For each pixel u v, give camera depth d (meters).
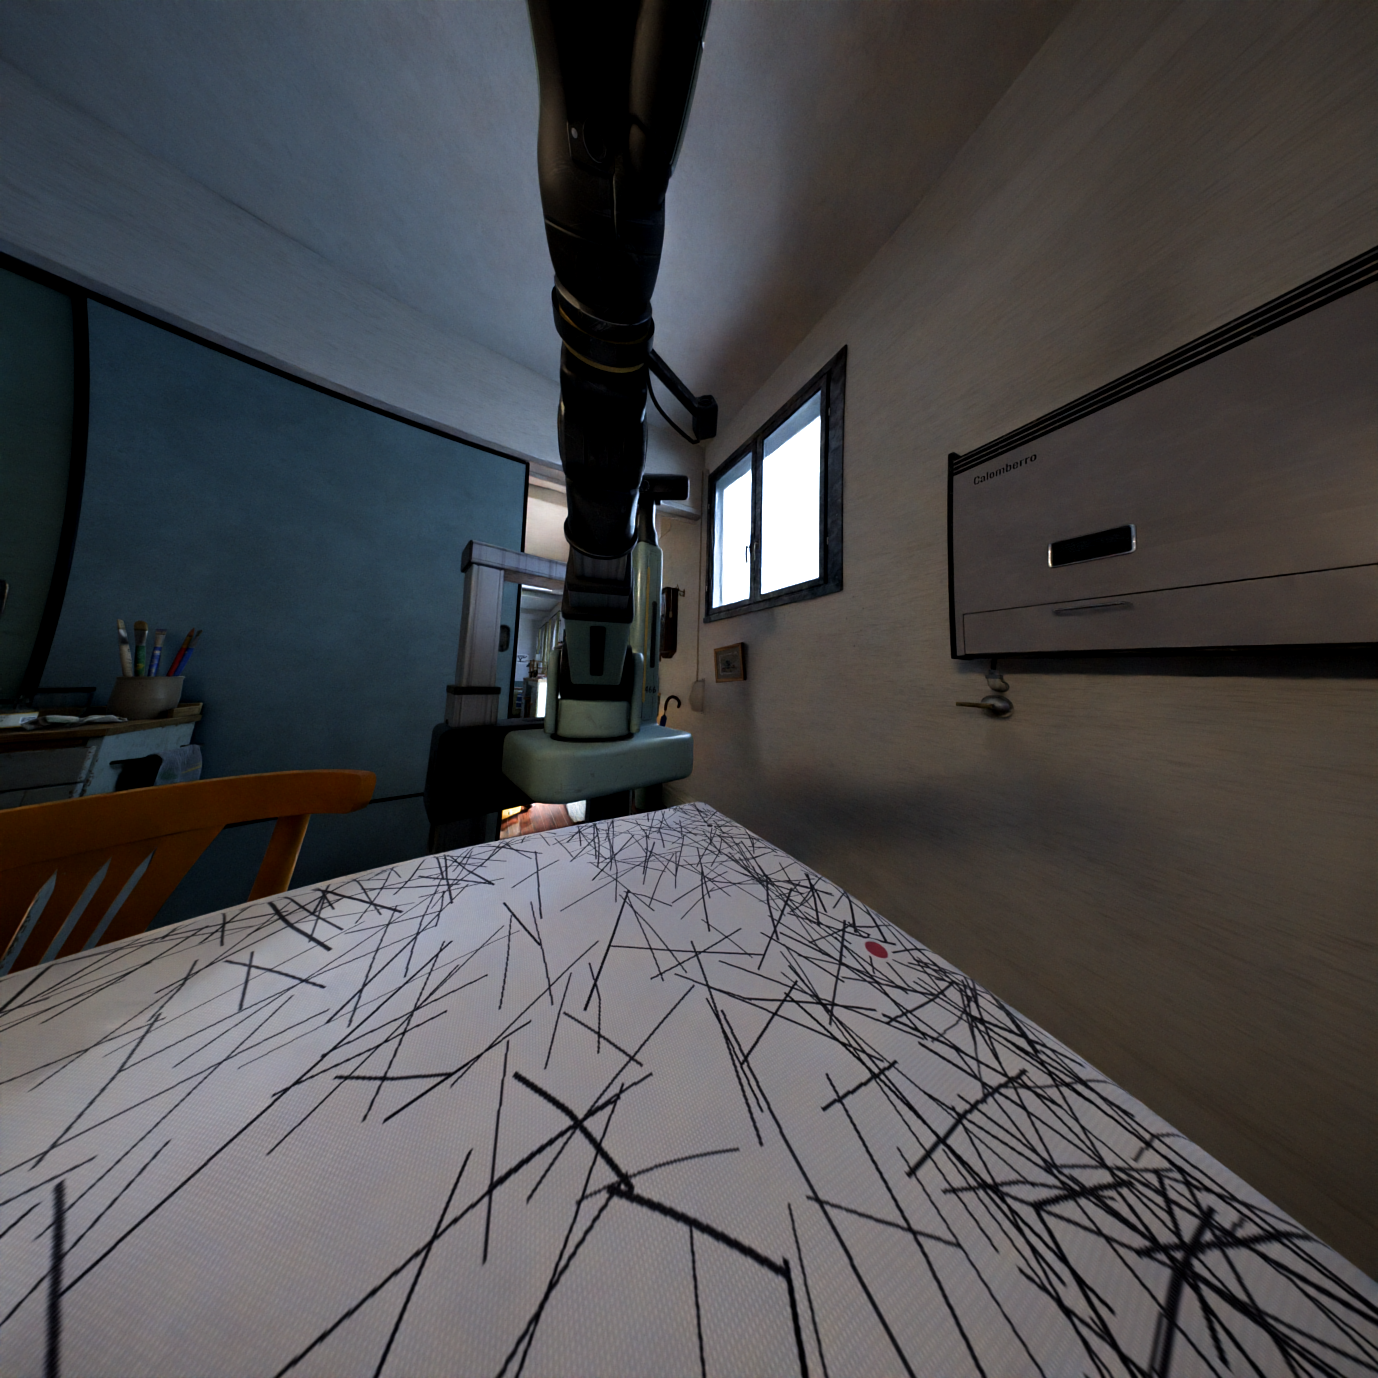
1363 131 0.775
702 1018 0.201
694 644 2.436
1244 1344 0.149
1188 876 0.774
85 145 1.414
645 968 0.229
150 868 0.581
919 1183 0.157
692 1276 0.134
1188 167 0.895
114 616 1.304
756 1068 0.181
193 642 1.316
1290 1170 0.745
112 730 1.097
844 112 1.184
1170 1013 0.800
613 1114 0.165
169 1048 0.212
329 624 1.498
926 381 1.227
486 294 1.634
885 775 1.224
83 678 1.277
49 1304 0.150
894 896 1.186
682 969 0.229
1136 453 0.773
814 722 1.494
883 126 1.210
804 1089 0.176
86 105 1.415
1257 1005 0.742
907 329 1.308
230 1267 0.146
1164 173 0.917
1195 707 0.768
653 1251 0.137
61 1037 0.230
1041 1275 0.147
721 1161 0.154
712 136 1.209
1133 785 0.814
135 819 0.579
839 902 0.299
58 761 1.064
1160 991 0.805
